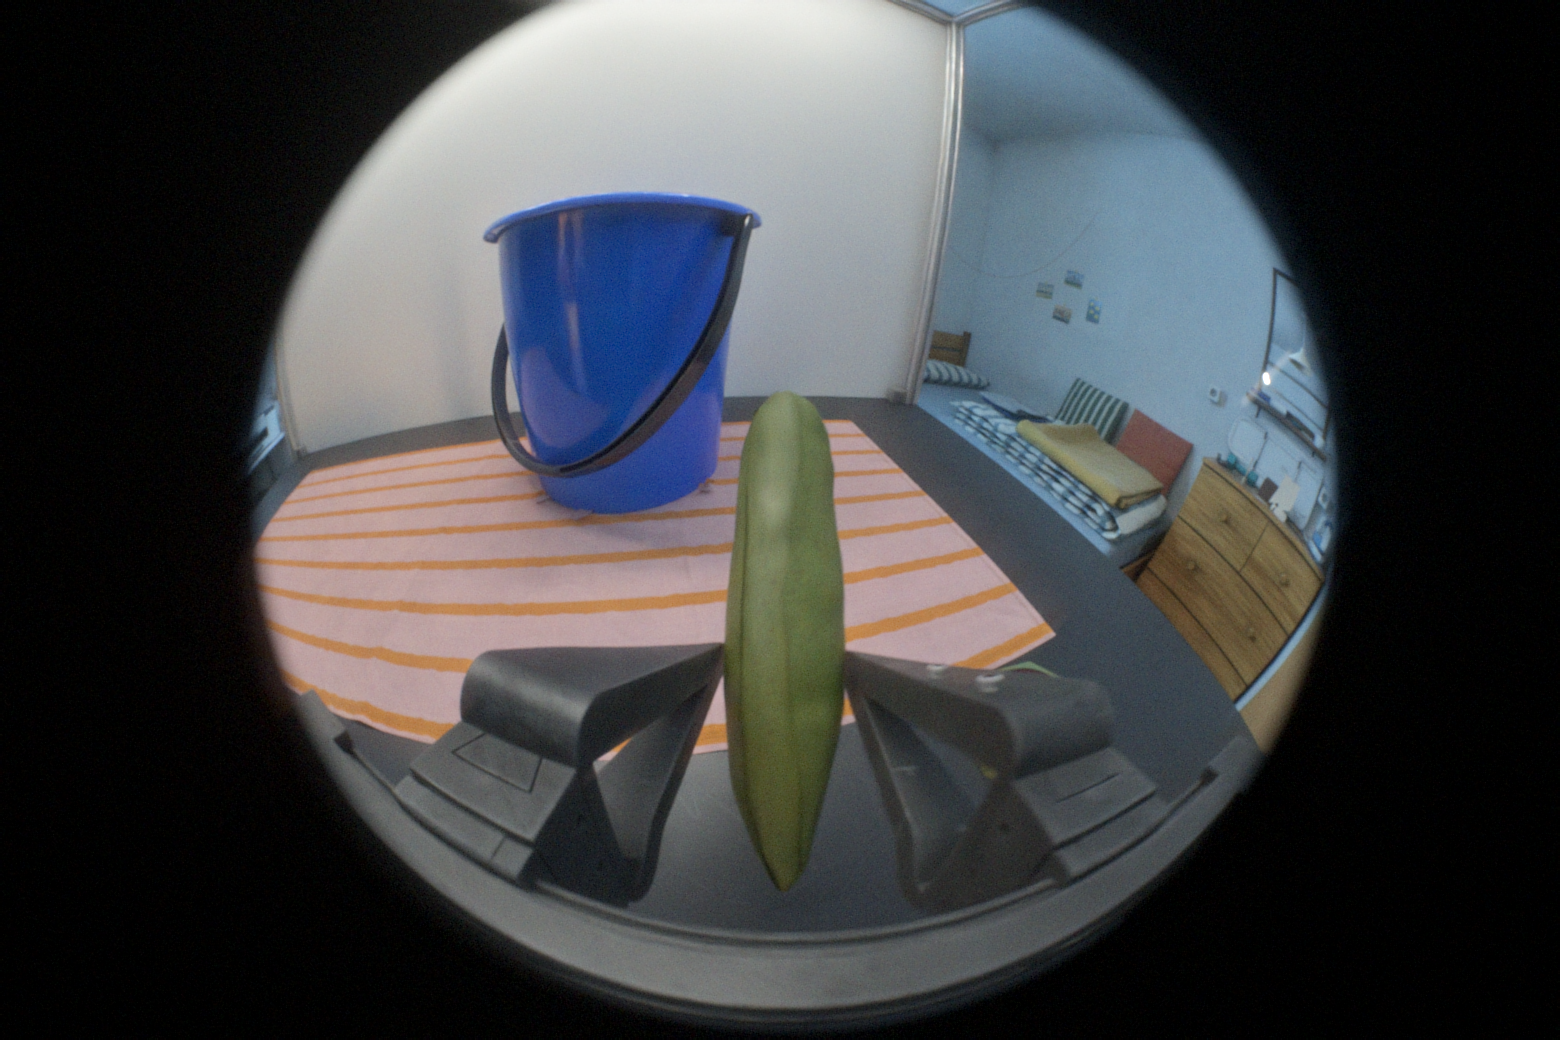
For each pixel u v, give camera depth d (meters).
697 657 0.078
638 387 0.272
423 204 0.254
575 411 0.265
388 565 0.207
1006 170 1.750
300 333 0.192
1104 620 0.262
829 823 0.138
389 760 0.085
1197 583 0.806
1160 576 0.984
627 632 0.225
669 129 0.354
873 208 0.508
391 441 0.395
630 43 0.227
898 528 0.359
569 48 0.192
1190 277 0.855
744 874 0.111
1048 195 1.521
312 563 0.157
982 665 0.227
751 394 0.641
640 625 0.232
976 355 2.558
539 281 0.203
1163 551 0.979
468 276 0.368
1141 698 0.184
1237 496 0.646
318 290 0.186
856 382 0.686
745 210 0.242
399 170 0.180
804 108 0.379
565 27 0.150
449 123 0.182
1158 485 1.052
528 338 0.230
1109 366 1.500
